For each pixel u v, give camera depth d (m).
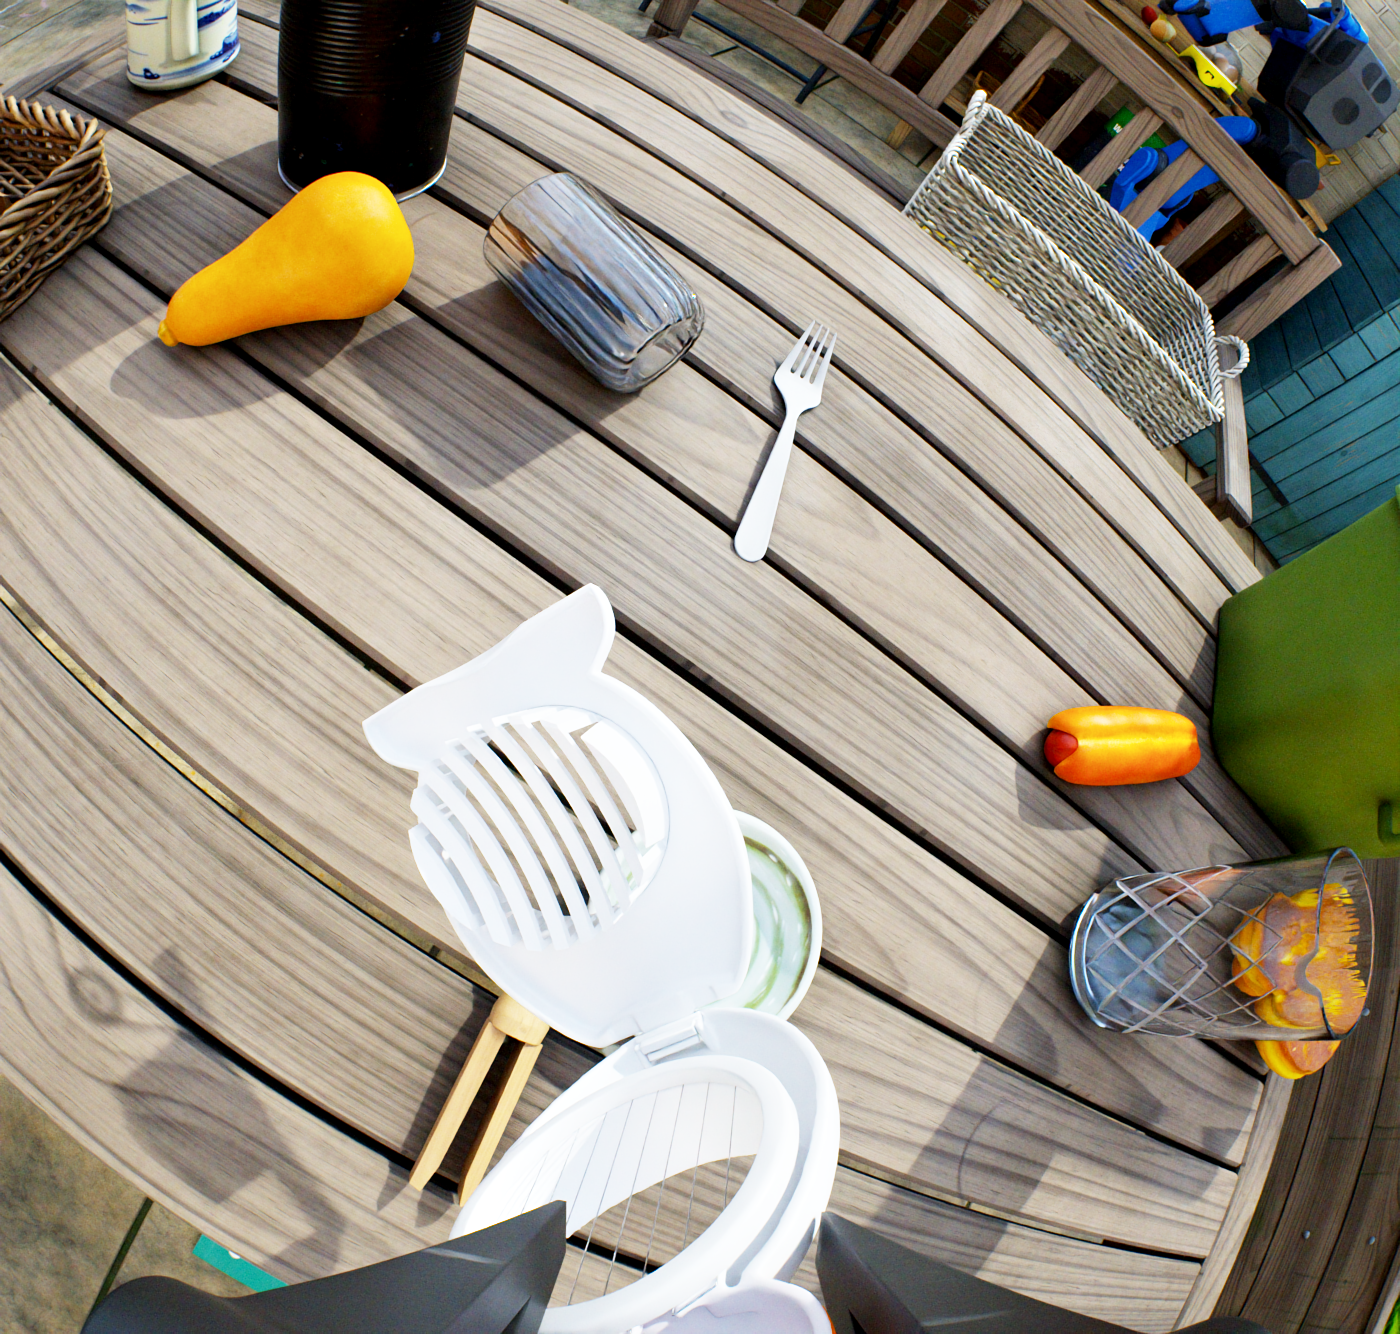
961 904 0.328
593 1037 0.175
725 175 0.436
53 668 0.208
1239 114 1.354
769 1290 0.073
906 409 0.422
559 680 0.183
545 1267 0.077
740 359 0.381
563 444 0.321
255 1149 0.189
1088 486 0.480
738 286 0.403
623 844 0.158
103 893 0.195
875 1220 0.262
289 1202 0.186
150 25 0.238
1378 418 1.531
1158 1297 0.300
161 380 0.254
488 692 0.185
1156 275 0.942
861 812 0.322
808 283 0.427
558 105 0.402
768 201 0.443
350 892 0.847
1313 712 0.369
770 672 0.326
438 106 0.288
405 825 0.248
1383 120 0.840
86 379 0.239
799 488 0.366
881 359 0.429
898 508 0.391
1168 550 0.505
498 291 0.335
